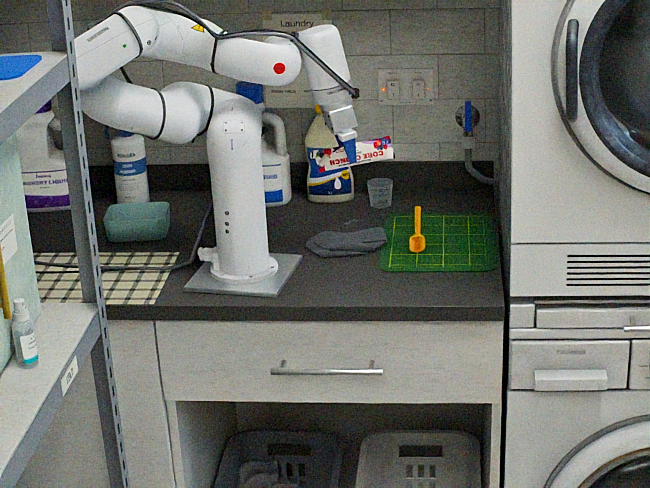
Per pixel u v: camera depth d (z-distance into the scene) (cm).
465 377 219.7
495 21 254.0
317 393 224.2
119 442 211.9
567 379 213.6
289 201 265.0
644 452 217.0
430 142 266.0
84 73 205.5
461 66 258.6
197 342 222.7
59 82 180.6
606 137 194.8
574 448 224.1
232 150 214.4
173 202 268.1
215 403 269.9
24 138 259.8
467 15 254.1
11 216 182.8
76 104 188.4
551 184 203.7
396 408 290.8
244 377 224.5
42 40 266.1
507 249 223.7
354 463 298.1
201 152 272.6
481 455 293.5
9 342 181.6
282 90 264.8
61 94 190.3
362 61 260.5
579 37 189.0
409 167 267.0
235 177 217.0
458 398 221.6
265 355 222.2
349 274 227.6
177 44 212.0
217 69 211.8
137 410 229.9
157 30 207.3
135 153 261.3
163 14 213.1
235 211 219.7
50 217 263.5
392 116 264.6
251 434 281.6
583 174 202.4
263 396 225.7
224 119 214.1
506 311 228.3
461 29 255.4
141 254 241.3
